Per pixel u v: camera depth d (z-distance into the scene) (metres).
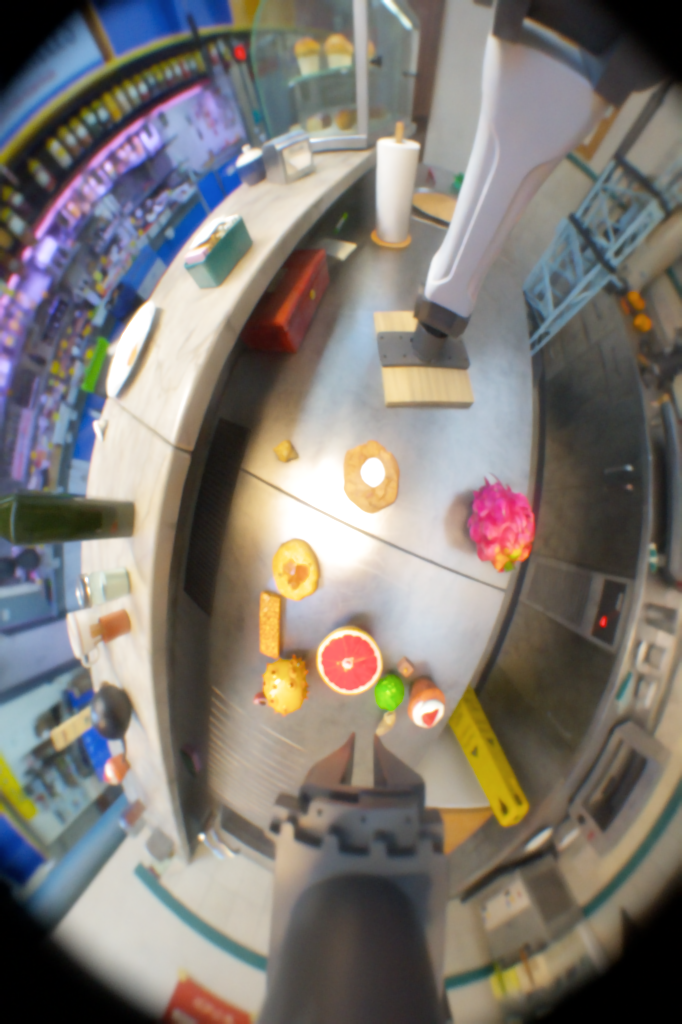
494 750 0.382
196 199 1.212
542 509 0.926
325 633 0.302
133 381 0.191
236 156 1.177
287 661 0.269
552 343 0.901
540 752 0.302
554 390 0.904
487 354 0.319
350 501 0.315
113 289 0.863
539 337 1.105
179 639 0.326
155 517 0.159
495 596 0.277
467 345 0.324
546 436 0.981
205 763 0.281
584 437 0.618
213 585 0.325
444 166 0.642
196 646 0.320
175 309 0.194
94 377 0.919
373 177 0.439
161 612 0.172
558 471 0.824
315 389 0.342
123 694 0.135
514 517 0.196
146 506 0.161
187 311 0.187
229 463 0.343
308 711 0.288
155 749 0.128
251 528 0.331
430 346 0.264
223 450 0.343
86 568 0.179
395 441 0.321
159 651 0.164
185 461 0.189
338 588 0.308
